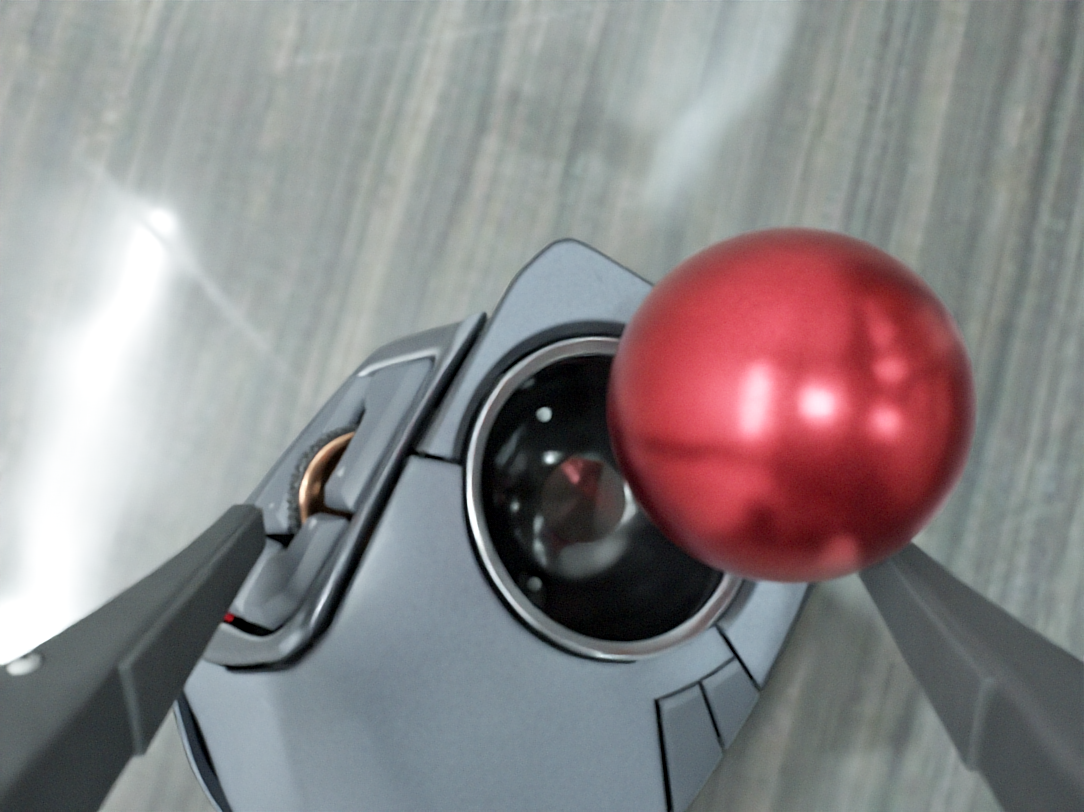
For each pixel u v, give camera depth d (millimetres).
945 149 180
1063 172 180
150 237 175
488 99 178
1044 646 96
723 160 178
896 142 179
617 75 179
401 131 177
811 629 172
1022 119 180
